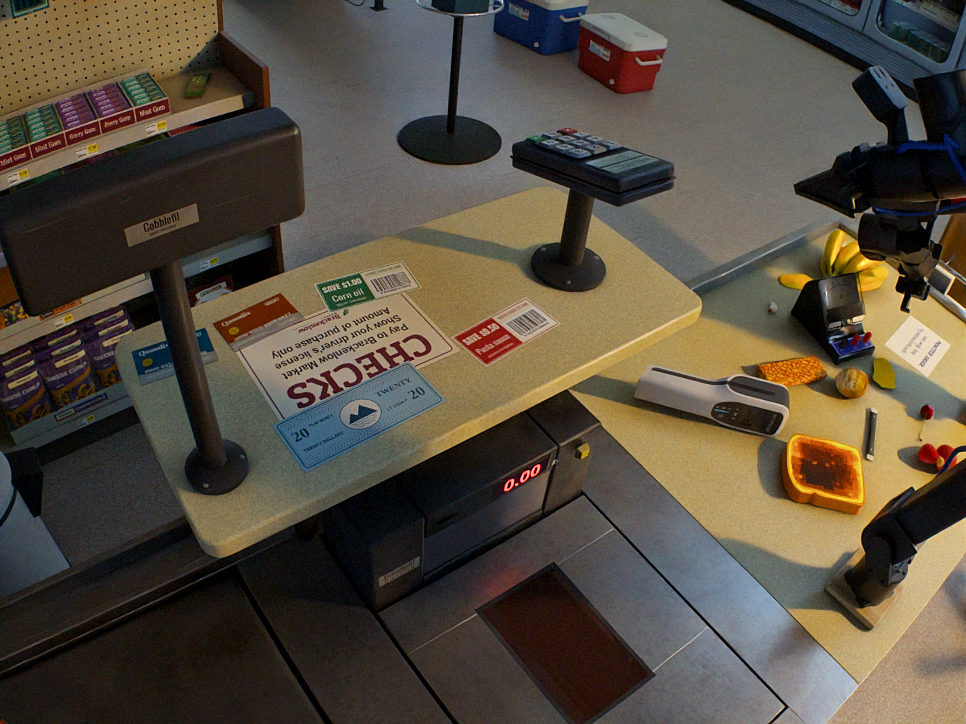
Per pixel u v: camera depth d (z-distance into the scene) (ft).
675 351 3.739
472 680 2.471
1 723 1.729
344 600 2.646
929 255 3.482
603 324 2.735
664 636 2.639
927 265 3.531
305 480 2.145
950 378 3.806
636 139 11.394
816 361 3.715
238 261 7.416
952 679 5.324
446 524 2.533
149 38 5.340
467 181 10.012
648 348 3.737
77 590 2.521
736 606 2.741
